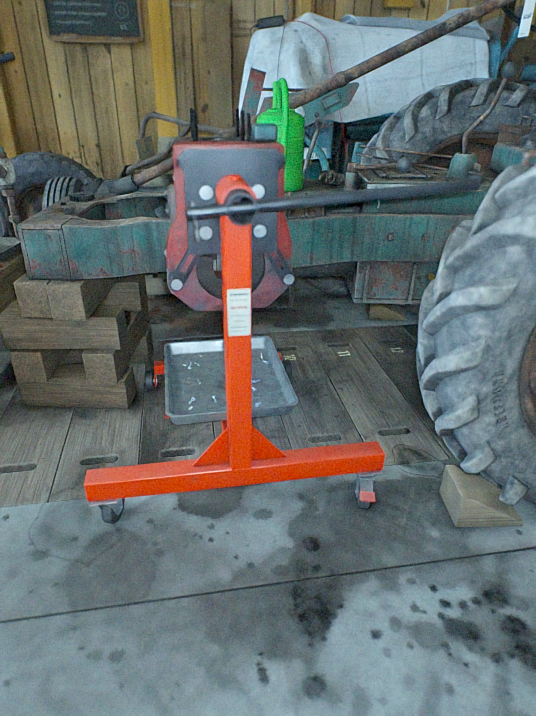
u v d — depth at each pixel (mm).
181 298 1243
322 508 1457
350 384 2056
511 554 1321
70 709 986
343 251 1621
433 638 1119
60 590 1215
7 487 1520
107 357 1743
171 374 1736
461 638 1120
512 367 1130
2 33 3393
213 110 3713
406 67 2708
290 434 1762
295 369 2159
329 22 2687
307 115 2226
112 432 1762
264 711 986
